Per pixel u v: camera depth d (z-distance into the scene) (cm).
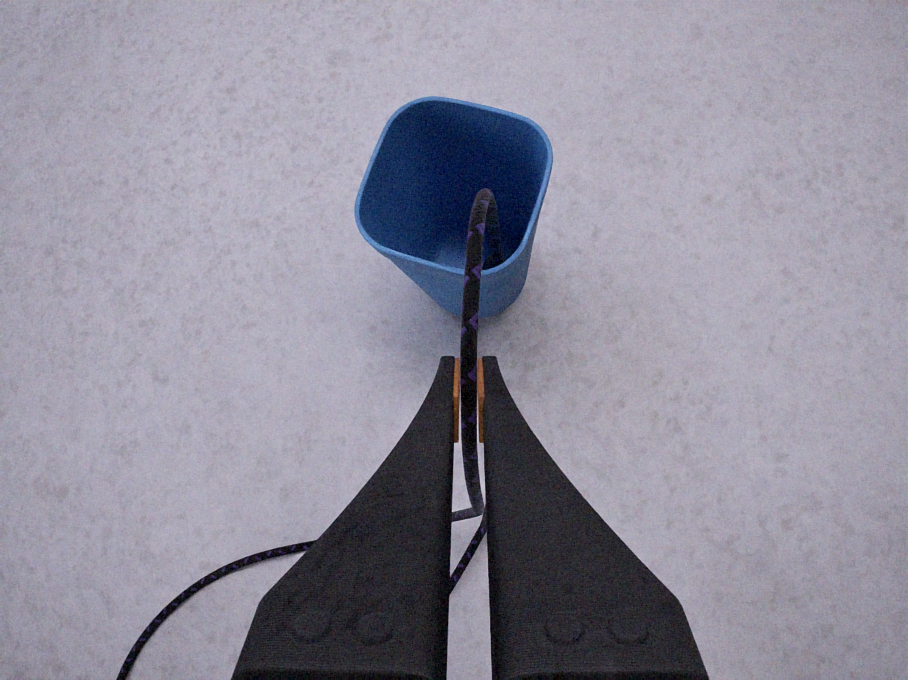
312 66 36.6
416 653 7.4
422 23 36.4
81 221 36.3
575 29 35.1
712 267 31.3
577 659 7.2
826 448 28.8
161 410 33.1
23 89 39.1
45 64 39.3
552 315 31.7
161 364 33.7
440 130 25.5
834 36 33.2
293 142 35.6
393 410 31.6
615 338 31.1
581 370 31.0
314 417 32.0
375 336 32.6
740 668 27.2
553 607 7.9
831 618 27.2
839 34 33.2
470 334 15.5
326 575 8.5
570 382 30.9
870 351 29.5
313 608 8.0
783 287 30.7
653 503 29.2
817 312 30.2
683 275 31.4
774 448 29.1
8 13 40.9
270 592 8.3
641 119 33.4
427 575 8.6
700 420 29.8
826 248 30.8
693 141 32.8
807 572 27.8
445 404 13.7
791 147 32.1
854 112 32.1
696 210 32.0
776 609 27.6
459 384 15.8
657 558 28.7
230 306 33.9
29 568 32.1
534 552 9.0
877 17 33.2
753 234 31.4
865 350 29.5
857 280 30.3
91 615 31.2
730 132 32.7
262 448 32.0
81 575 31.7
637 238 32.1
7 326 35.4
